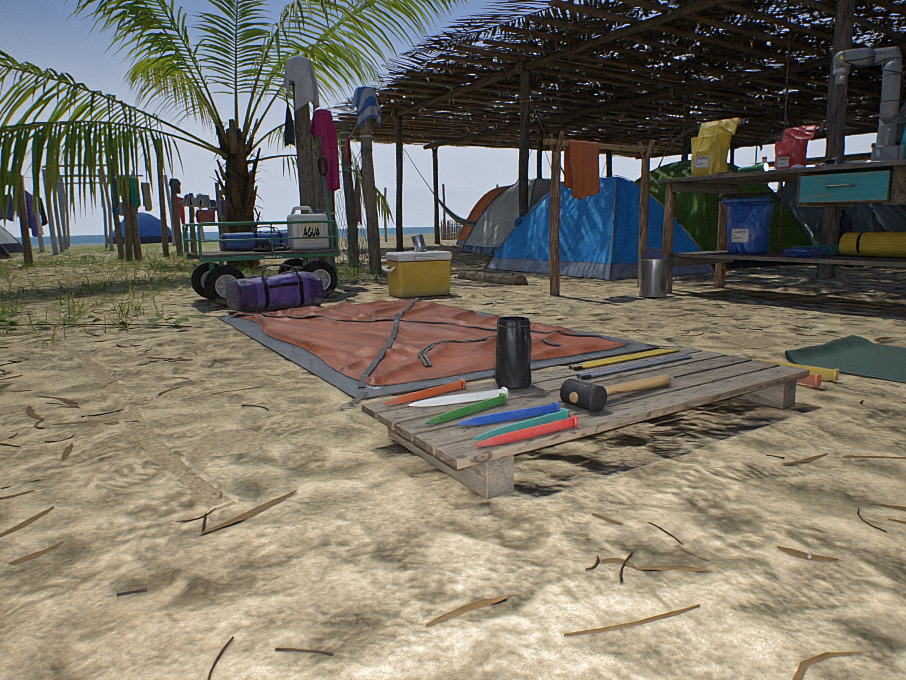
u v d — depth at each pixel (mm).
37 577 846
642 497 1064
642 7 5713
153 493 1117
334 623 739
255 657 681
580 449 1305
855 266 6198
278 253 4007
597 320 3063
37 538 950
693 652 675
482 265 7384
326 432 1442
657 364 1669
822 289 4252
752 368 1609
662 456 1257
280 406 1656
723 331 2659
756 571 828
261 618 750
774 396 1551
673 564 852
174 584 825
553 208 4014
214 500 1084
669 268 4107
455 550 908
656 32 6627
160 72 9039
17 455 1311
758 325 2803
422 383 1856
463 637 708
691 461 1228
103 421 1543
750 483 1114
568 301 3810
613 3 5750
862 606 745
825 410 1535
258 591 807
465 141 14001
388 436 1397
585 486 1114
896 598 761
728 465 1198
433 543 928
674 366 1667
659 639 697
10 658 677
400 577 834
